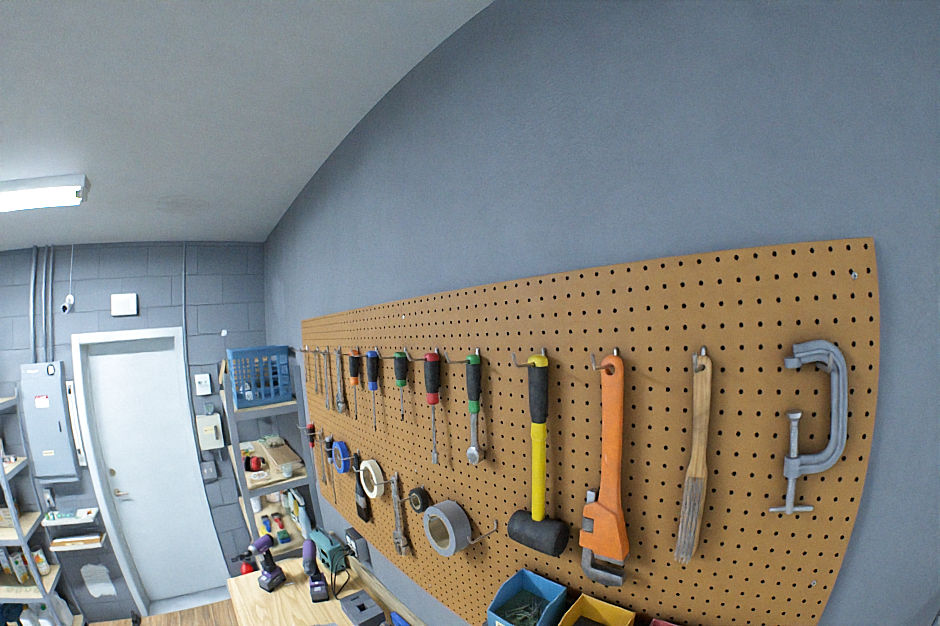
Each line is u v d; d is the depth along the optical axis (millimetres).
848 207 231
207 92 687
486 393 653
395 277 912
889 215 187
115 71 420
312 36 628
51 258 1064
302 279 1545
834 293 245
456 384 714
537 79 549
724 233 362
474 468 688
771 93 279
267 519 1752
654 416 424
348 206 1127
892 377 196
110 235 1353
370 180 1005
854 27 151
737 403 340
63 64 271
